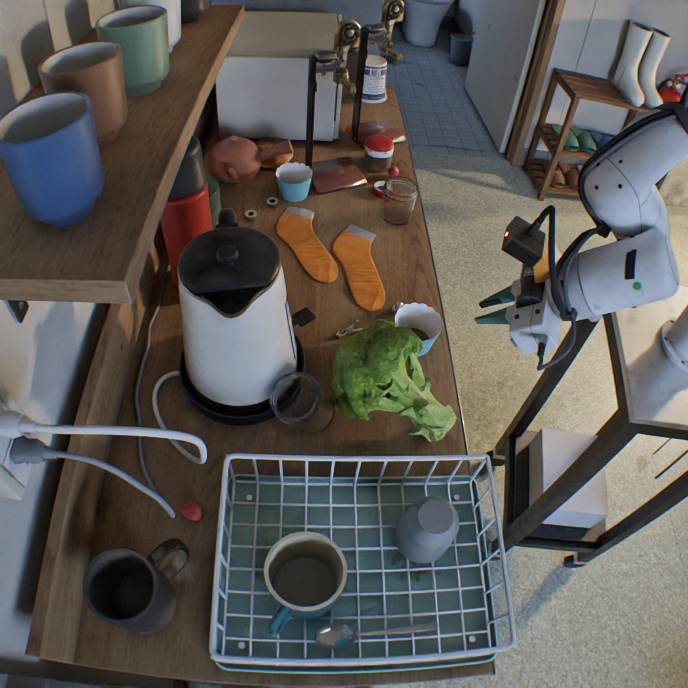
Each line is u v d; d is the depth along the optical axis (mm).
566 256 544
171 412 686
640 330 851
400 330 628
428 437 666
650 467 1584
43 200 285
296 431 685
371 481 639
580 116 2487
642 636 1200
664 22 2027
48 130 309
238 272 560
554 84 2313
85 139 282
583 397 1768
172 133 397
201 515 583
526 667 1160
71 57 355
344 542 587
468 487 643
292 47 1023
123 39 384
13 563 435
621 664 1150
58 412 576
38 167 266
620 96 2160
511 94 2578
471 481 633
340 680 480
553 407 1734
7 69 406
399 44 3834
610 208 481
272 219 963
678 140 430
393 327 639
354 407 628
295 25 1123
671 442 1652
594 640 1202
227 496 556
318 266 886
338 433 687
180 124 407
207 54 510
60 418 581
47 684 433
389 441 685
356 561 563
